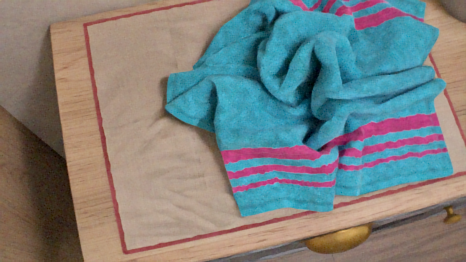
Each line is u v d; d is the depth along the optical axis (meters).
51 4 0.541
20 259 0.677
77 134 0.528
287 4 0.523
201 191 0.510
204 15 0.577
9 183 0.712
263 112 0.520
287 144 0.474
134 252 0.488
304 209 0.497
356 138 0.502
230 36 0.541
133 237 0.493
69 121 0.533
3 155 0.714
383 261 1.325
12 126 0.784
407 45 0.519
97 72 0.551
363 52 0.544
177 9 0.579
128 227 0.496
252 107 0.512
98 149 0.523
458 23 0.585
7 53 0.615
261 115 0.518
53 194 0.933
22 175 0.780
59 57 0.558
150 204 0.505
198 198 0.508
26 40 0.599
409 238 1.346
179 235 0.495
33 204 0.800
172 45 0.564
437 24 0.583
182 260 0.488
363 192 0.507
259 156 0.500
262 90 0.508
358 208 0.508
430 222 1.362
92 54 0.558
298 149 0.472
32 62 0.655
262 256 1.128
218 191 0.510
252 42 0.534
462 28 0.583
